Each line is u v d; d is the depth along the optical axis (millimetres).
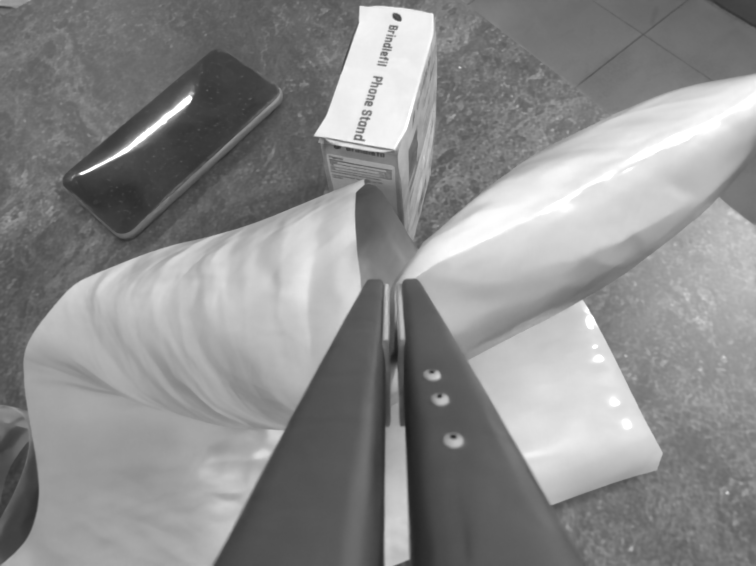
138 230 374
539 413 298
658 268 344
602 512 293
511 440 74
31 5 476
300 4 454
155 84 431
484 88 408
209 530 296
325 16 447
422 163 323
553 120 392
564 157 166
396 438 307
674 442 304
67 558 262
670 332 328
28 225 389
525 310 159
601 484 287
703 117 166
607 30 1548
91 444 287
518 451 73
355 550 58
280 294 158
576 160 163
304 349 142
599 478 286
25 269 375
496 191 160
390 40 273
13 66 449
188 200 387
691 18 1544
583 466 285
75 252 377
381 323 107
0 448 314
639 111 178
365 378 88
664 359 322
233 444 316
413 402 83
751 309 330
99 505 277
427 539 60
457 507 63
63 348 246
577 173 157
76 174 391
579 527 291
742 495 292
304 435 75
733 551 282
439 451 71
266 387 155
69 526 266
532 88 405
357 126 254
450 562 56
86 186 387
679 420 308
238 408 184
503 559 56
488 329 157
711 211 356
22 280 372
